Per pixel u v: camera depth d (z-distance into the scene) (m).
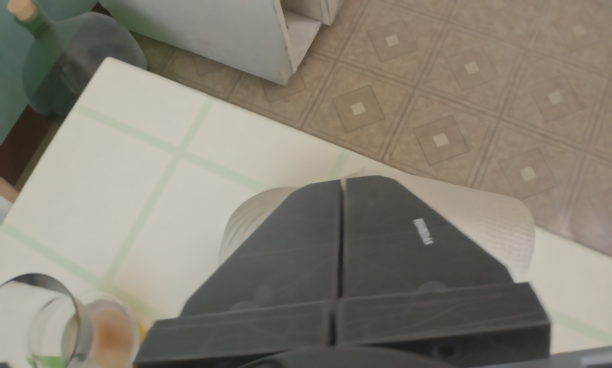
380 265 0.115
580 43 1.190
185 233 0.360
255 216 0.268
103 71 0.415
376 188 0.152
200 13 1.103
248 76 1.277
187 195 0.369
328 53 1.269
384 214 0.136
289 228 0.139
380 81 1.225
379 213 0.137
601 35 1.190
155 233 0.363
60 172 0.390
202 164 0.376
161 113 0.394
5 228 0.381
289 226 0.140
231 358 0.086
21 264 0.369
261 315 0.095
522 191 1.097
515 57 1.200
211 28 1.144
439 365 0.069
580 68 1.170
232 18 1.060
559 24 1.214
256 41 1.105
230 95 1.266
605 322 0.306
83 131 0.399
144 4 1.184
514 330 0.080
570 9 1.223
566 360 0.081
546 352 0.081
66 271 0.363
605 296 0.310
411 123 1.180
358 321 0.088
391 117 1.191
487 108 1.168
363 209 0.141
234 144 0.377
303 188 0.161
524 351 0.082
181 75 1.304
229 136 0.380
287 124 1.220
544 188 1.092
